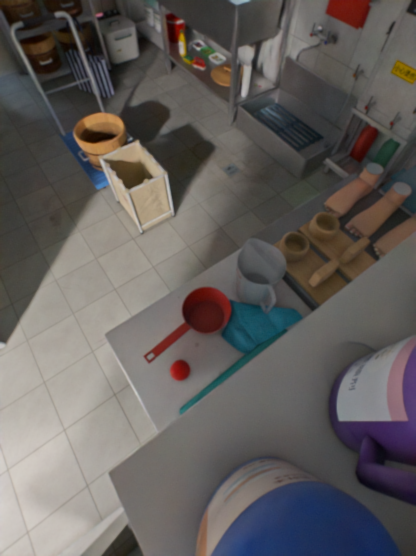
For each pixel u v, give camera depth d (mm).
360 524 129
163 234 2090
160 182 1838
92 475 1393
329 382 329
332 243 1019
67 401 1549
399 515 272
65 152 2499
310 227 1029
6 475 1388
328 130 2477
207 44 3048
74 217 2155
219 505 210
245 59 2882
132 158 2005
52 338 1712
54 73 2893
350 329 360
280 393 323
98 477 1390
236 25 2014
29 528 1295
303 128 2576
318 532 124
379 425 216
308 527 127
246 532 138
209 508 238
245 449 296
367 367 261
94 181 2149
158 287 1884
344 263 971
